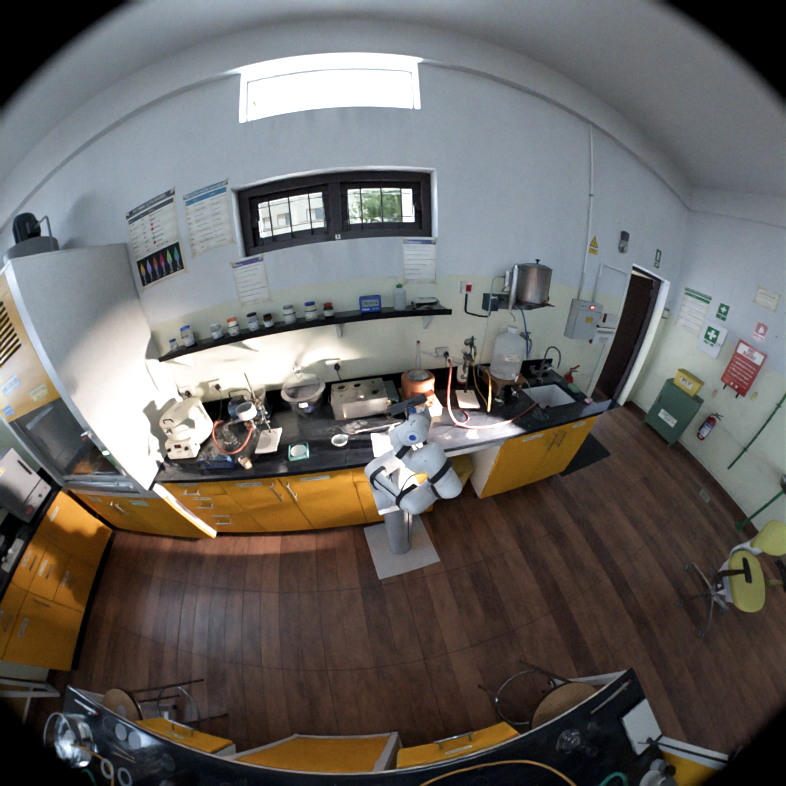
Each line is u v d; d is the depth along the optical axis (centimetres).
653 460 187.0
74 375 47.9
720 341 110.7
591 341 183.2
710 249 86.0
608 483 177.7
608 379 297.1
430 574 136.9
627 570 104.0
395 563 144.2
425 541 157.8
